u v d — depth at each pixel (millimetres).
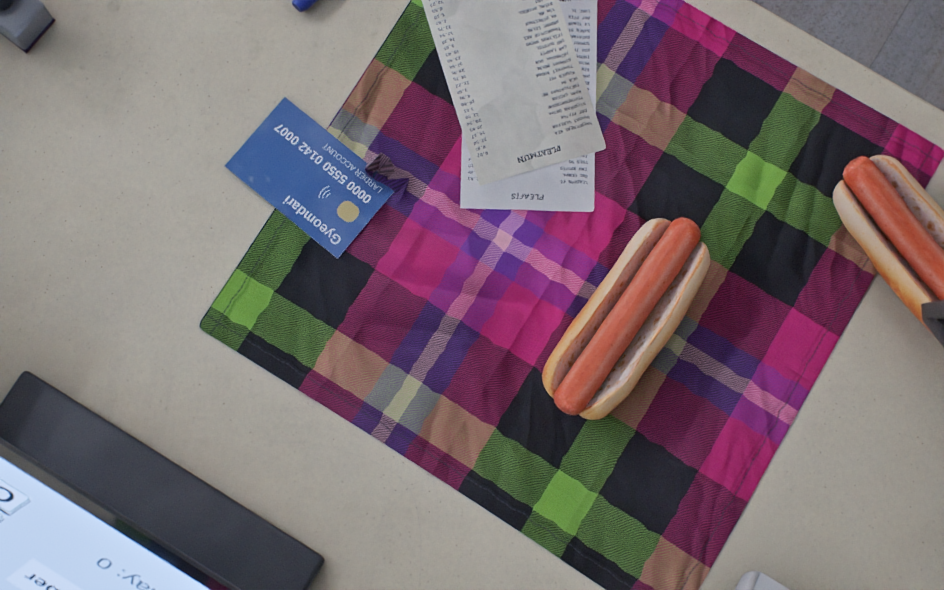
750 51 950
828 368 916
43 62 941
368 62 945
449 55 946
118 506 883
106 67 942
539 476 900
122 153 932
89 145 932
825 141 941
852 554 897
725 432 907
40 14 924
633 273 900
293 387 908
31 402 893
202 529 881
